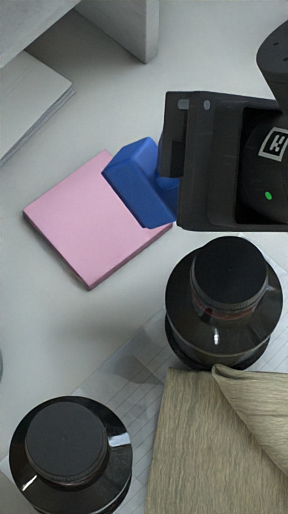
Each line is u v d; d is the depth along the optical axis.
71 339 0.710
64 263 0.730
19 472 0.614
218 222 0.514
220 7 0.813
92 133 0.769
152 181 0.596
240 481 0.667
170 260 0.731
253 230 0.539
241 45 0.799
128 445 0.622
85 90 0.783
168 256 0.733
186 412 0.685
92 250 0.723
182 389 0.690
